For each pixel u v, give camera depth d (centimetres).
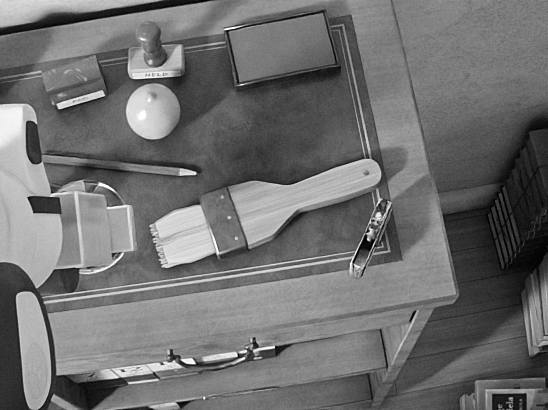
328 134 98.1
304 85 100.3
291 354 136.9
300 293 91.7
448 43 128.2
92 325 90.4
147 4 107.5
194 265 92.8
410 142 97.8
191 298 91.5
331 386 167.7
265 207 93.3
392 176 96.3
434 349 180.6
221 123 98.7
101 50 102.2
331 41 101.2
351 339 137.7
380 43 102.3
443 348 180.6
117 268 92.7
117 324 90.5
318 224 94.4
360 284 92.0
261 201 93.5
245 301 91.4
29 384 52.4
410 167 96.7
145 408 165.0
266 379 135.5
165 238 92.1
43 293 69.1
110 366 103.5
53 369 55.7
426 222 94.4
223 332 90.2
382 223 90.8
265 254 93.2
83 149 97.6
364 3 104.3
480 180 181.6
